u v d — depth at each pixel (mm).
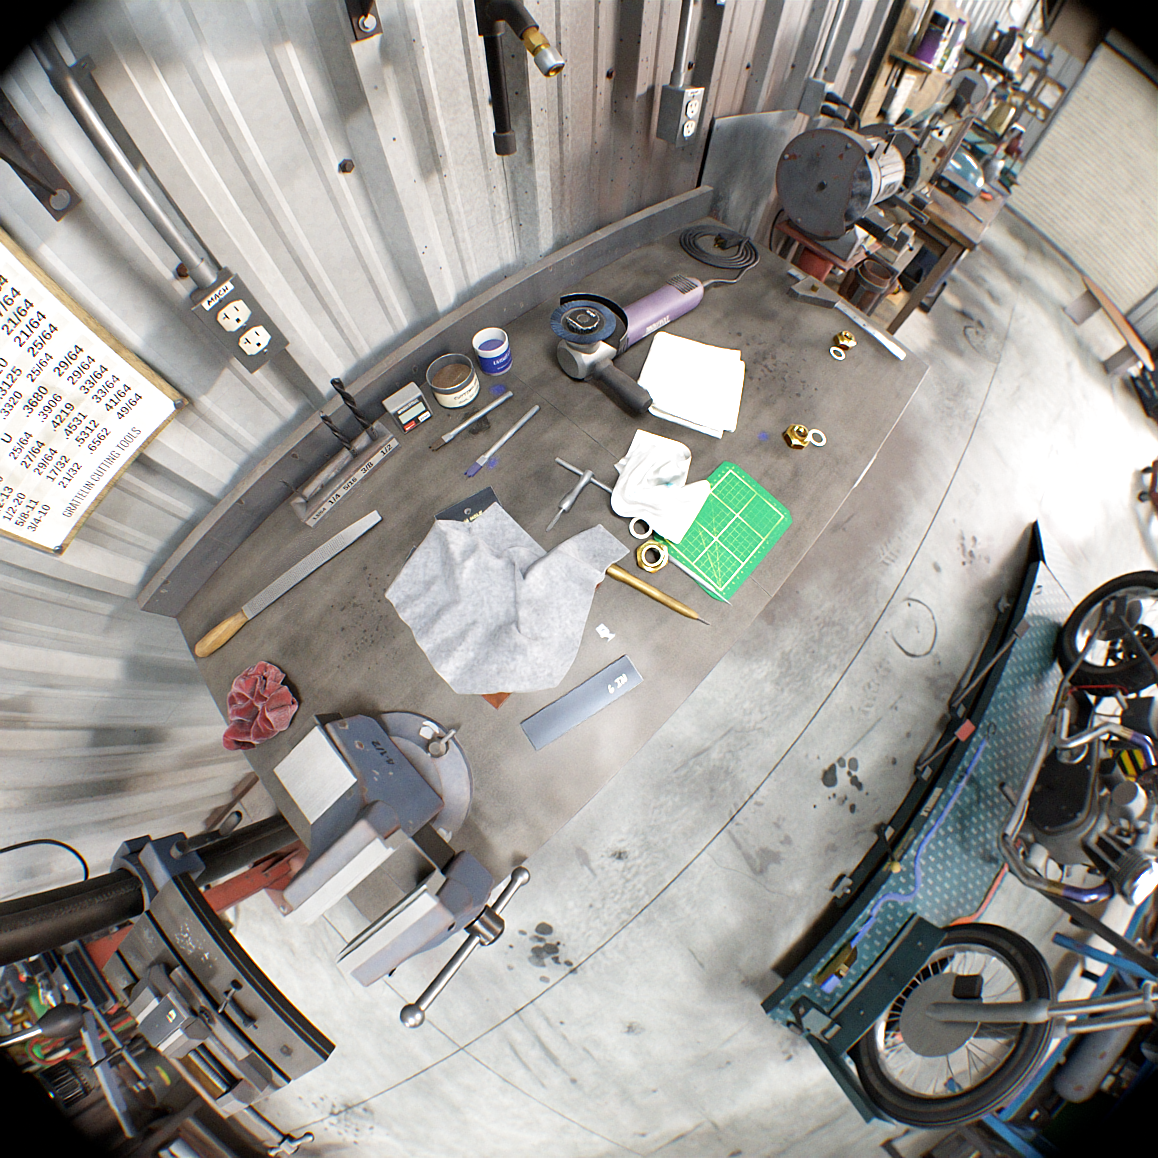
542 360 609
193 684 659
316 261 388
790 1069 861
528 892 1124
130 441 318
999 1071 290
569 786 435
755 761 1253
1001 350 1936
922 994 646
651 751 1266
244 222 287
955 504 1551
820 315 662
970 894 909
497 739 450
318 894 223
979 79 380
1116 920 827
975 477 1601
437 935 237
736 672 1341
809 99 622
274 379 462
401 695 462
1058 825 661
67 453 256
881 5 409
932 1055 457
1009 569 1460
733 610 496
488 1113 809
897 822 1129
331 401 505
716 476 546
